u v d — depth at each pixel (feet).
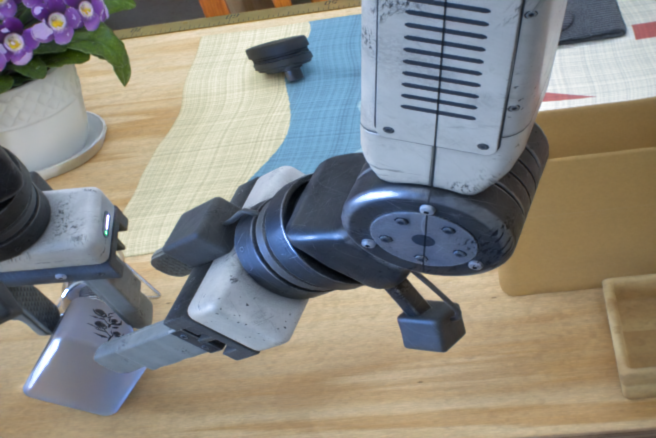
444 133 1.548
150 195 3.317
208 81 3.893
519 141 1.552
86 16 3.268
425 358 2.510
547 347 2.468
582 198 2.443
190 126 3.636
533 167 1.771
